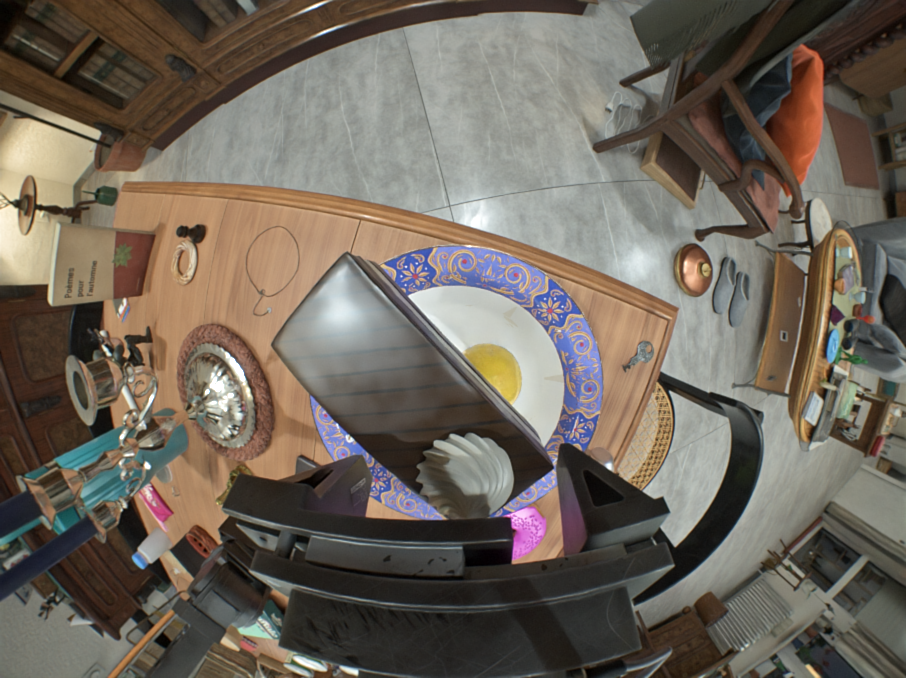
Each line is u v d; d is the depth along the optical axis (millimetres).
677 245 1025
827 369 632
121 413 309
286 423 312
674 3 235
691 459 1199
